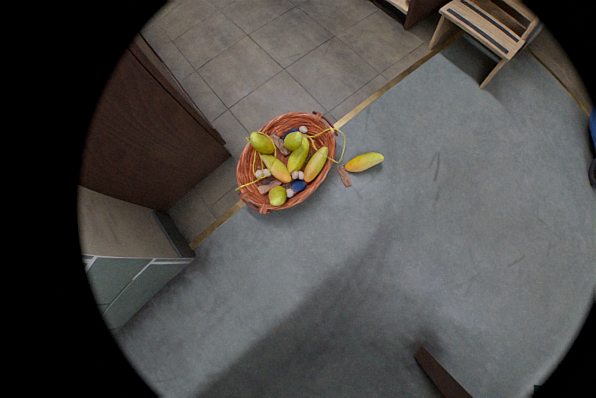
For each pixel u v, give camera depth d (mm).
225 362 811
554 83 1134
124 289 652
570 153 1037
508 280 900
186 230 915
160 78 525
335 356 828
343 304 870
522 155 1024
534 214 963
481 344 844
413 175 988
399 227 938
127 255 565
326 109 1048
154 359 796
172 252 781
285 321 852
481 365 826
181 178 858
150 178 738
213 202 943
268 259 900
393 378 814
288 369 814
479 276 902
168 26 1168
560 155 1032
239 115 1033
